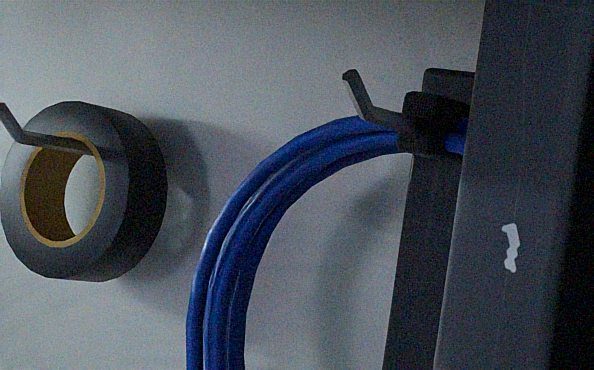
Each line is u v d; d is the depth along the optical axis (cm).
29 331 52.1
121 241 46.3
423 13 43.2
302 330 45.3
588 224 20.4
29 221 48.1
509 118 20.4
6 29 53.4
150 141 47.5
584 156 20.0
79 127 47.3
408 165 43.3
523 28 20.3
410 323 41.7
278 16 46.3
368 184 44.1
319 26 45.4
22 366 52.2
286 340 45.6
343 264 44.5
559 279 20.0
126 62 49.9
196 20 48.2
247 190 40.9
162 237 48.7
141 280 49.2
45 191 49.2
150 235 47.2
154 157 47.2
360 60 44.5
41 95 52.2
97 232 46.4
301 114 45.6
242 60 47.1
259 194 41.7
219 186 47.4
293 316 45.5
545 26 20.1
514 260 20.3
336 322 44.6
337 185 44.8
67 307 51.1
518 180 20.3
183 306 48.1
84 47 51.1
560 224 19.9
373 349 43.8
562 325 20.2
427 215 41.5
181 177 48.3
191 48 48.3
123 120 47.3
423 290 41.5
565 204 19.9
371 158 41.0
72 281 51.0
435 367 21.0
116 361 49.7
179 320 48.1
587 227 20.4
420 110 37.8
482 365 20.5
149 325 48.9
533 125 20.2
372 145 39.3
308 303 45.2
